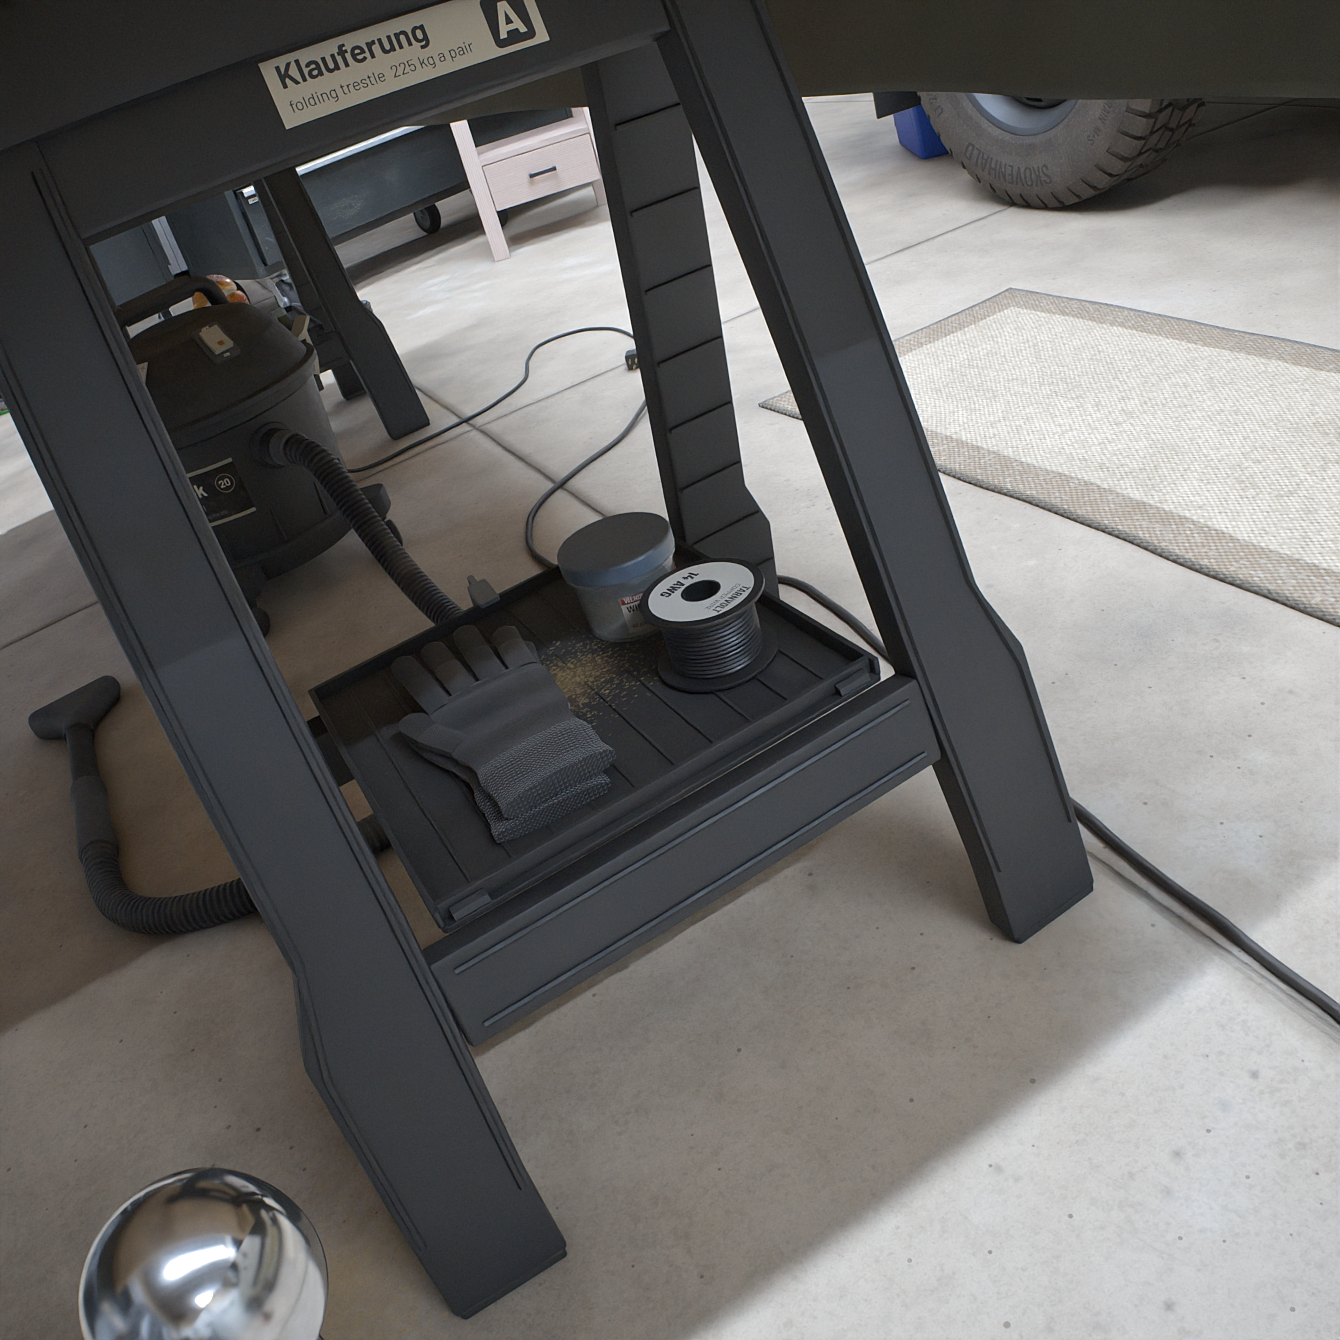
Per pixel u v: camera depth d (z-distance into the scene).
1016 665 0.767
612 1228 0.720
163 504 0.529
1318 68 0.639
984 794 0.777
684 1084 0.800
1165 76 0.740
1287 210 2.014
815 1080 0.775
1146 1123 0.680
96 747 1.463
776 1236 0.686
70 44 0.462
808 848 0.966
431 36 0.538
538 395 2.169
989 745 0.771
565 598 0.939
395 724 0.846
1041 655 1.099
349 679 0.912
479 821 0.722
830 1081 0.771
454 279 3.313
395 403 2.162
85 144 0.485
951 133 2.473
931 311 1.999
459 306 2.992
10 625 1.941
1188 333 1.632
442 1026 0.639
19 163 0.473
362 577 1.678
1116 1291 0.601
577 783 0.705
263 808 0.577
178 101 0.498
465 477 1.906
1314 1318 0.555
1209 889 0.814
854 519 0.699
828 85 1.075
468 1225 0.675
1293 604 1.049
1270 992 0.729
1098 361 1.626
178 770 1.354
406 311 3.124
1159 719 0.979
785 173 0.628
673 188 0.763
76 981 1.069
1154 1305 0.588
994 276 2.078
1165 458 1.342
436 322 2.910
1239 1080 0.684
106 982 1.056
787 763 0.707
